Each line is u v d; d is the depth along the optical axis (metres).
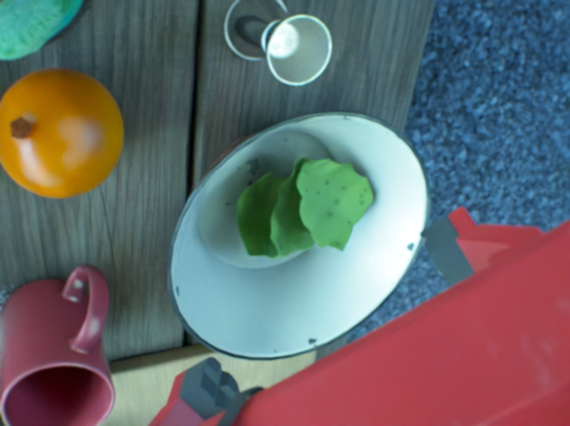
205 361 0.172
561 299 0.084
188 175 0.418
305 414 0.103
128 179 0.392
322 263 0.496
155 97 0.365
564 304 0.083
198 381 0.164
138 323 0.476
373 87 0.435
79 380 0.424
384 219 0.462
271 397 0.114
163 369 0.493
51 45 0.315
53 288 0.401
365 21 0.397
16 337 0.361
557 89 1.588
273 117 0.414
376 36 0.408
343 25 0.392
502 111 1.544
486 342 0.087
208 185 0.419
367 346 0.107
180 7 0.335
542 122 1.657
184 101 0.375
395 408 0.089
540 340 0.080
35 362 0.338
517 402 0.074
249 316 0.462
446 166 1.582
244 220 0.435
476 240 0.128
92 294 0.359
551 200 1.913
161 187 0.408
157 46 0.344
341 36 0.396
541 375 0.075
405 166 0.408
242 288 0.471
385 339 0.105
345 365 0.107
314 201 0.426
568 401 0.072
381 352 0.103
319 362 0.115
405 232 0.454
